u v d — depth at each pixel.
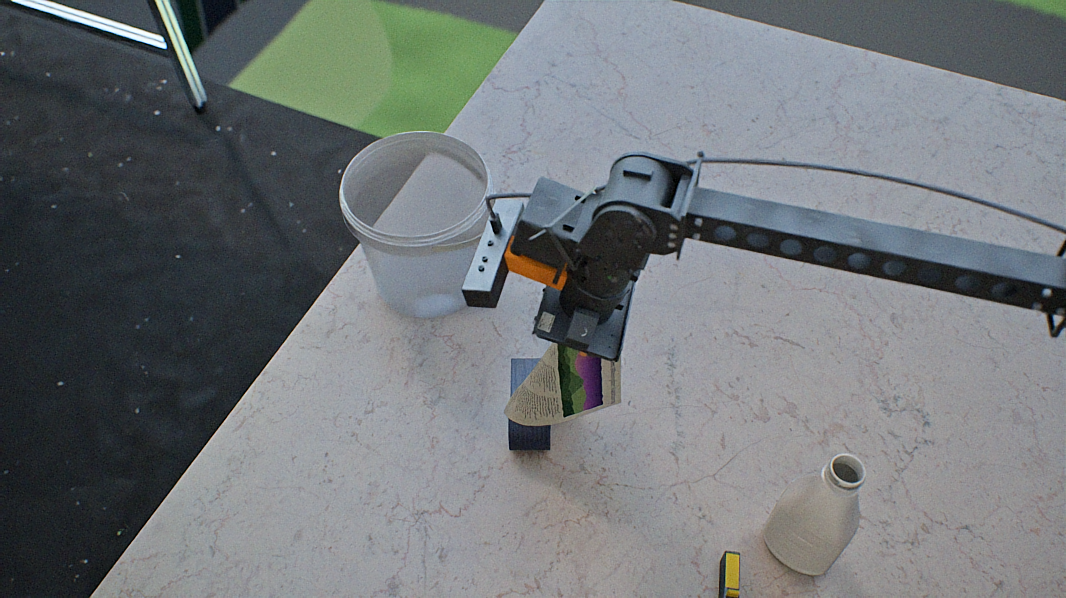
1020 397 1.106
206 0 13.175
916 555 0.979
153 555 0.978
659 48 1.547
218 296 2.138
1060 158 1.375
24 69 2.680
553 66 1.515
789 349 1.151
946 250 0.659
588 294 0.802
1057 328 0.638
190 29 13.302
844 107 1.450
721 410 1.094
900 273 0.685
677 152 1.382
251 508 1.013
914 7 10.868
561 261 0.776
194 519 1.005
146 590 0.954
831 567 0.971
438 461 1.050
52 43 2.760
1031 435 1.072
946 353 1.147
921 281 0.673
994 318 1.182
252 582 0.960
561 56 1.533
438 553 0.980
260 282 2.165
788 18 11.700
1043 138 1.403
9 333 2.069
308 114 2.553
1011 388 1.114
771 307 1.193
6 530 1.769
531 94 1.469
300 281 2.167
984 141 1.399
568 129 1.415
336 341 1.158
